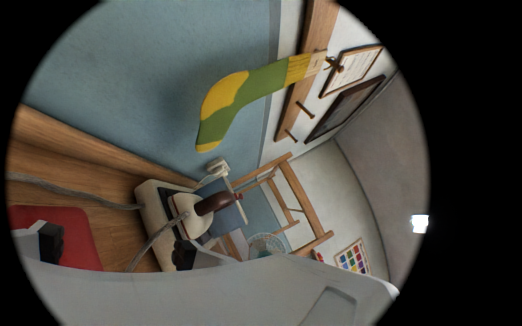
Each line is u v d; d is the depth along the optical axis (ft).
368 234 4.002
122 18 0.293
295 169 5.168
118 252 0.707
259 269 0.190
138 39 0.403
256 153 2.536
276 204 5.154
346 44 0.709
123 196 0.972
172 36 0.456
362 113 3.023
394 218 2.947
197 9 0.376
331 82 1.161
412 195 2.067
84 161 0.745
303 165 5.112
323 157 4.952
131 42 0.400
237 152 2.086
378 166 3.213
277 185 5.250
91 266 0.347
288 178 2.649
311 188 4.916
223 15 0.432
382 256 3.600
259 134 1.829
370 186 3.868
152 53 0.490
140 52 0.460
